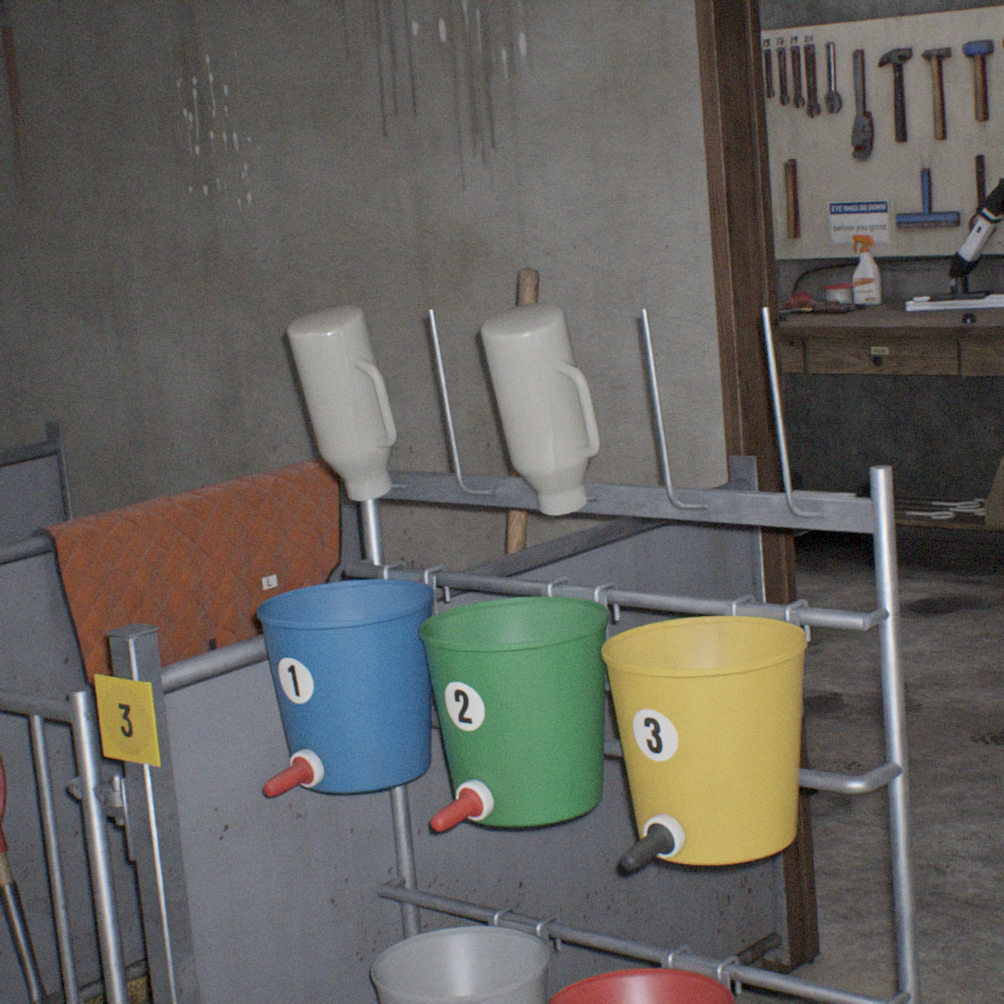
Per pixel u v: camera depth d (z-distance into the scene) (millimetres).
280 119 4786
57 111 5277
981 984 4235
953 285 7750
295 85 4736
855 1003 2766
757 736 2554
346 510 4826
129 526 4328
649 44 4109
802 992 2818
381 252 4665
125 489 5386
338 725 2959
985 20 7640
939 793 5361
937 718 5975
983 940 4445
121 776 3126
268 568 4607
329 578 4756
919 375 8107
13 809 4184
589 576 3797
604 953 3885
